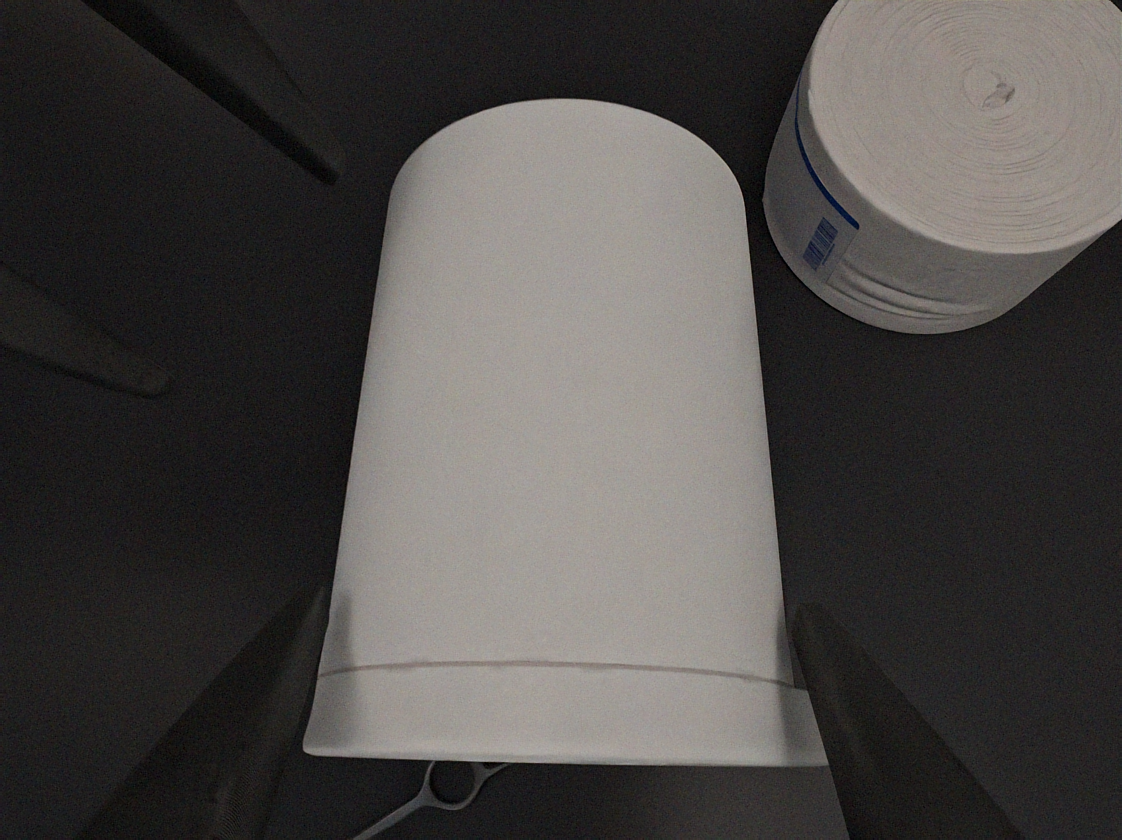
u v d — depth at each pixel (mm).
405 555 135
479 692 119
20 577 357
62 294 391
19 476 369
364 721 126
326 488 363
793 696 142
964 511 352
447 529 132
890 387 367
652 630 125
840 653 129
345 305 385
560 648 121
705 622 129
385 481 144
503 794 329
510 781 330
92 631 350
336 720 131
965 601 342
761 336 375
